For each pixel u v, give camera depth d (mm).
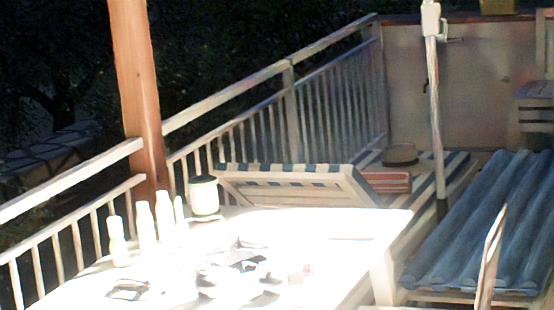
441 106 6479
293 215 3705
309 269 3241
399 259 4487
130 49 3985
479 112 6402
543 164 5157
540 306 3856
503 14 6246
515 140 5788
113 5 3964
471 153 6486
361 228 3510
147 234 3533
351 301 4061
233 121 4762
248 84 4869
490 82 6330
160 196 3615
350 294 4971
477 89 6370
